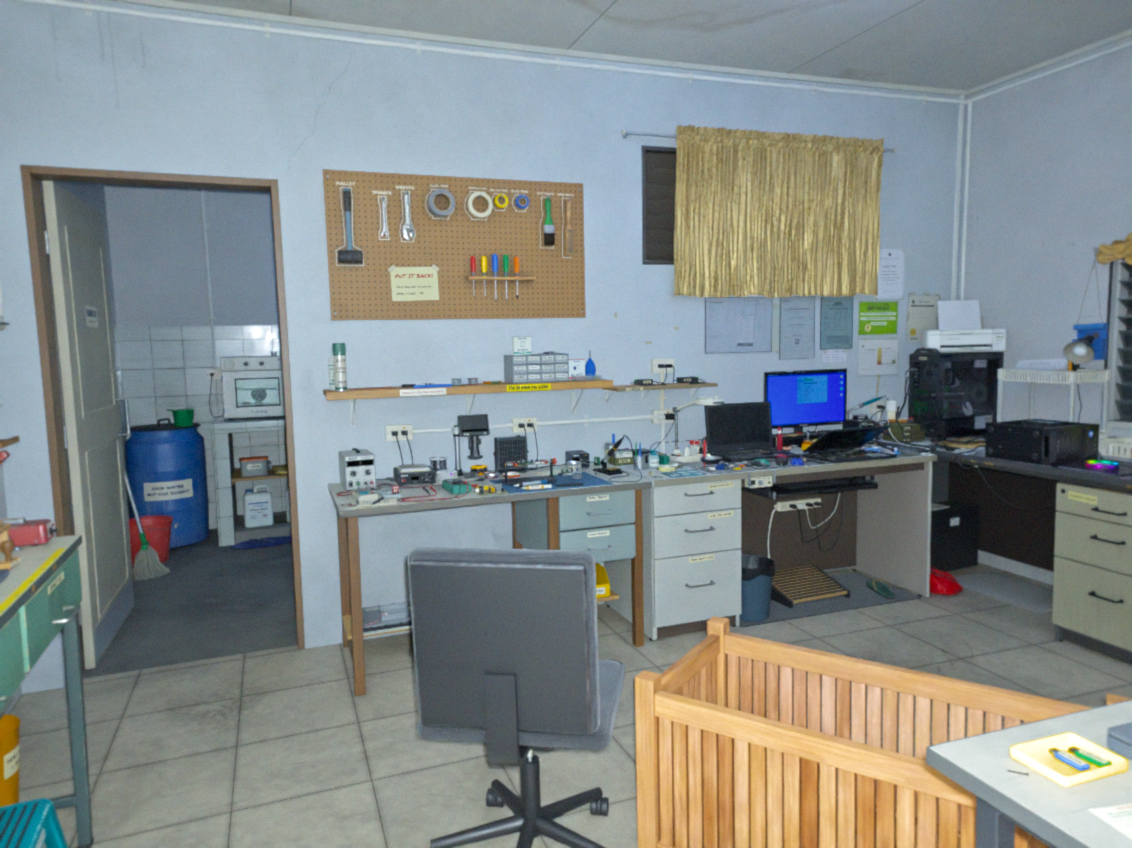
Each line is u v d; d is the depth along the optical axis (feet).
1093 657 10.859
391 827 7.356
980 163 14.745
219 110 10.638
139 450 17.252
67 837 7.407
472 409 12.199
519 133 12.075
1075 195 13.113
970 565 14.875
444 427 12.028
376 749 8.740
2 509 10.054
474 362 12.144
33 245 10.041
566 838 6.628
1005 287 14.380
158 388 18.678
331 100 11.107
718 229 13.183
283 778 8.228
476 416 11.080
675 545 11.465
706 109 13.137
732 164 13.227
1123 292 12.676
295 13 10.698
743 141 13.141
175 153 10.503
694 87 13.025
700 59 12.738
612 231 12.747
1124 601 10.407
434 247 11.712
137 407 18.564
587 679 5.697
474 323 12.090
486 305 12.063
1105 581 10.618
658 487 11.283
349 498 10.382
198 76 10.521
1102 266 12.760
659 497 11.303
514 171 12.099
